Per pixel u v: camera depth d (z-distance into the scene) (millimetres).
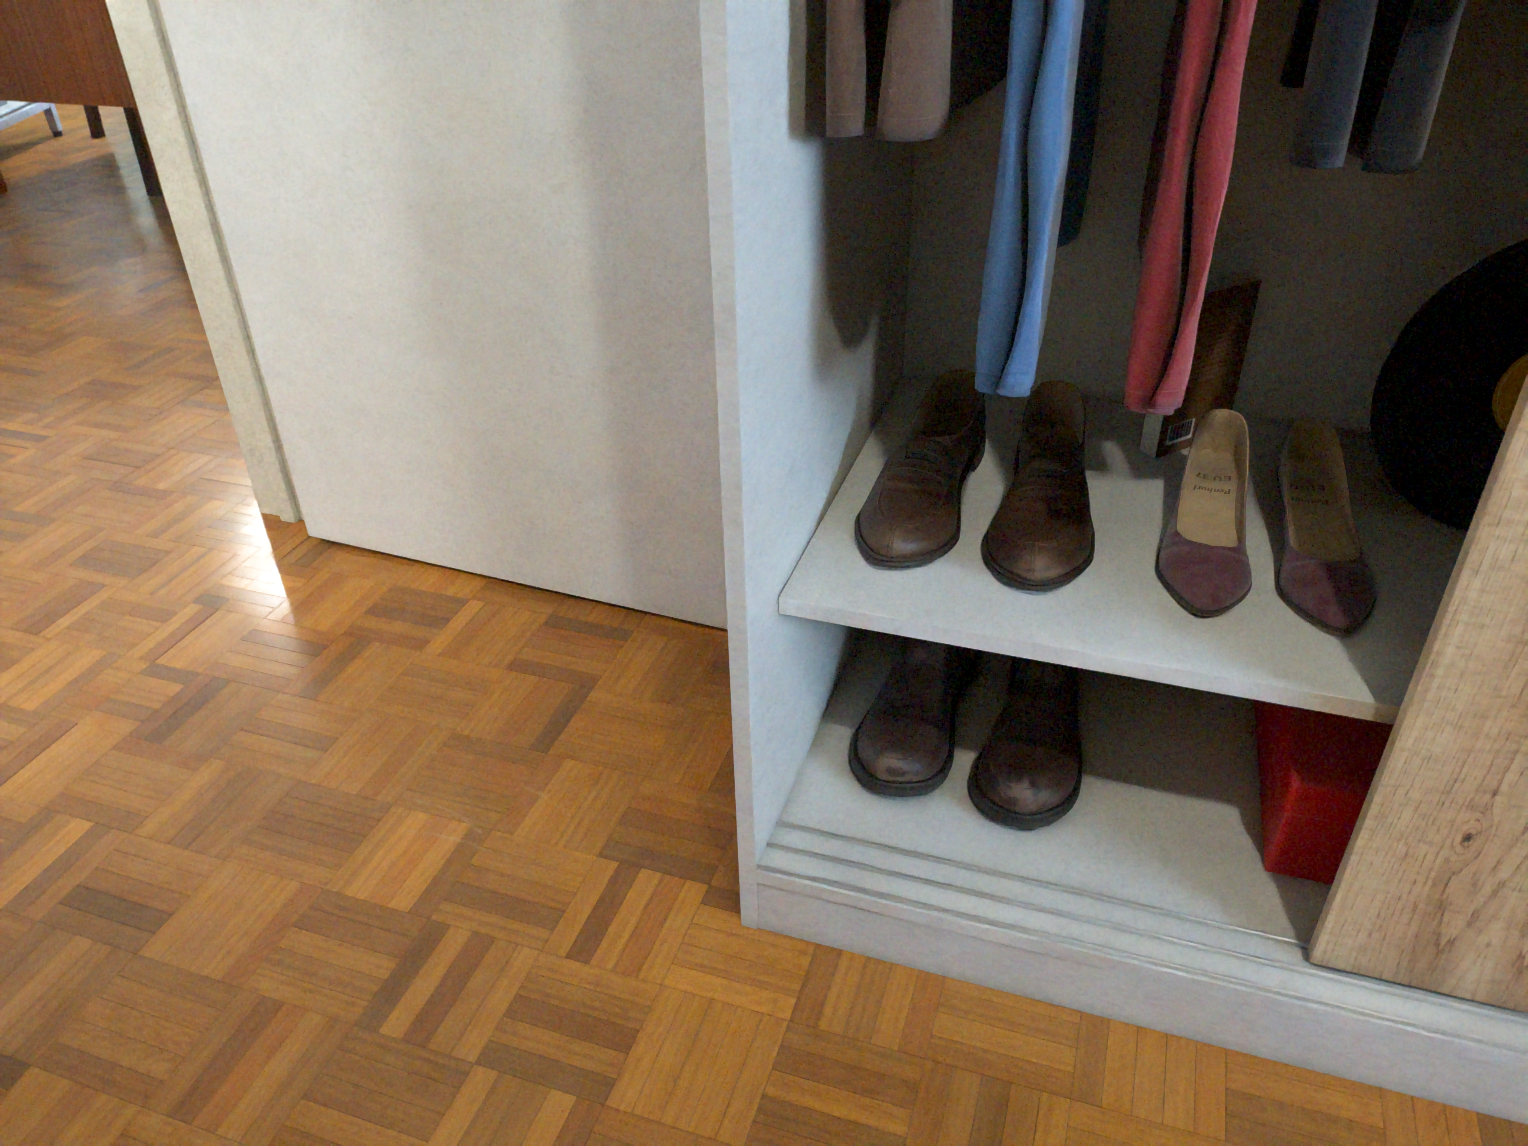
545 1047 1043
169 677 1505
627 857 1233
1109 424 1286
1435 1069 963
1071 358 1329
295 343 1574
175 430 2121
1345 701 888
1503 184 1097
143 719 1434
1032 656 959
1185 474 1085
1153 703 1298
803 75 841
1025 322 824
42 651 1556
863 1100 995
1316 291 1204
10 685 1495
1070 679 1194
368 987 1099
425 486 1629
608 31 1176
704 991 1091
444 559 1696
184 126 1492
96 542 1792
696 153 1212
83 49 3036
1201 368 1182
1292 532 1050
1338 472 1078
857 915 1092
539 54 1217
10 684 1497
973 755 1231
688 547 1508
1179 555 1011
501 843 1253
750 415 853
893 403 1340
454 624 1595
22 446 2077
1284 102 1120
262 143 1414
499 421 1513
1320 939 975
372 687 1482
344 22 1282
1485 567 756
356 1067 1028
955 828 1143
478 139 1299
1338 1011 961
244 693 1475
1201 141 737
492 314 1423
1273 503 1135
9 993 1097
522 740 1392
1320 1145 954
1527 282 948
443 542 1677
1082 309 1294
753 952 1128
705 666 1508
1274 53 1100
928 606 997
